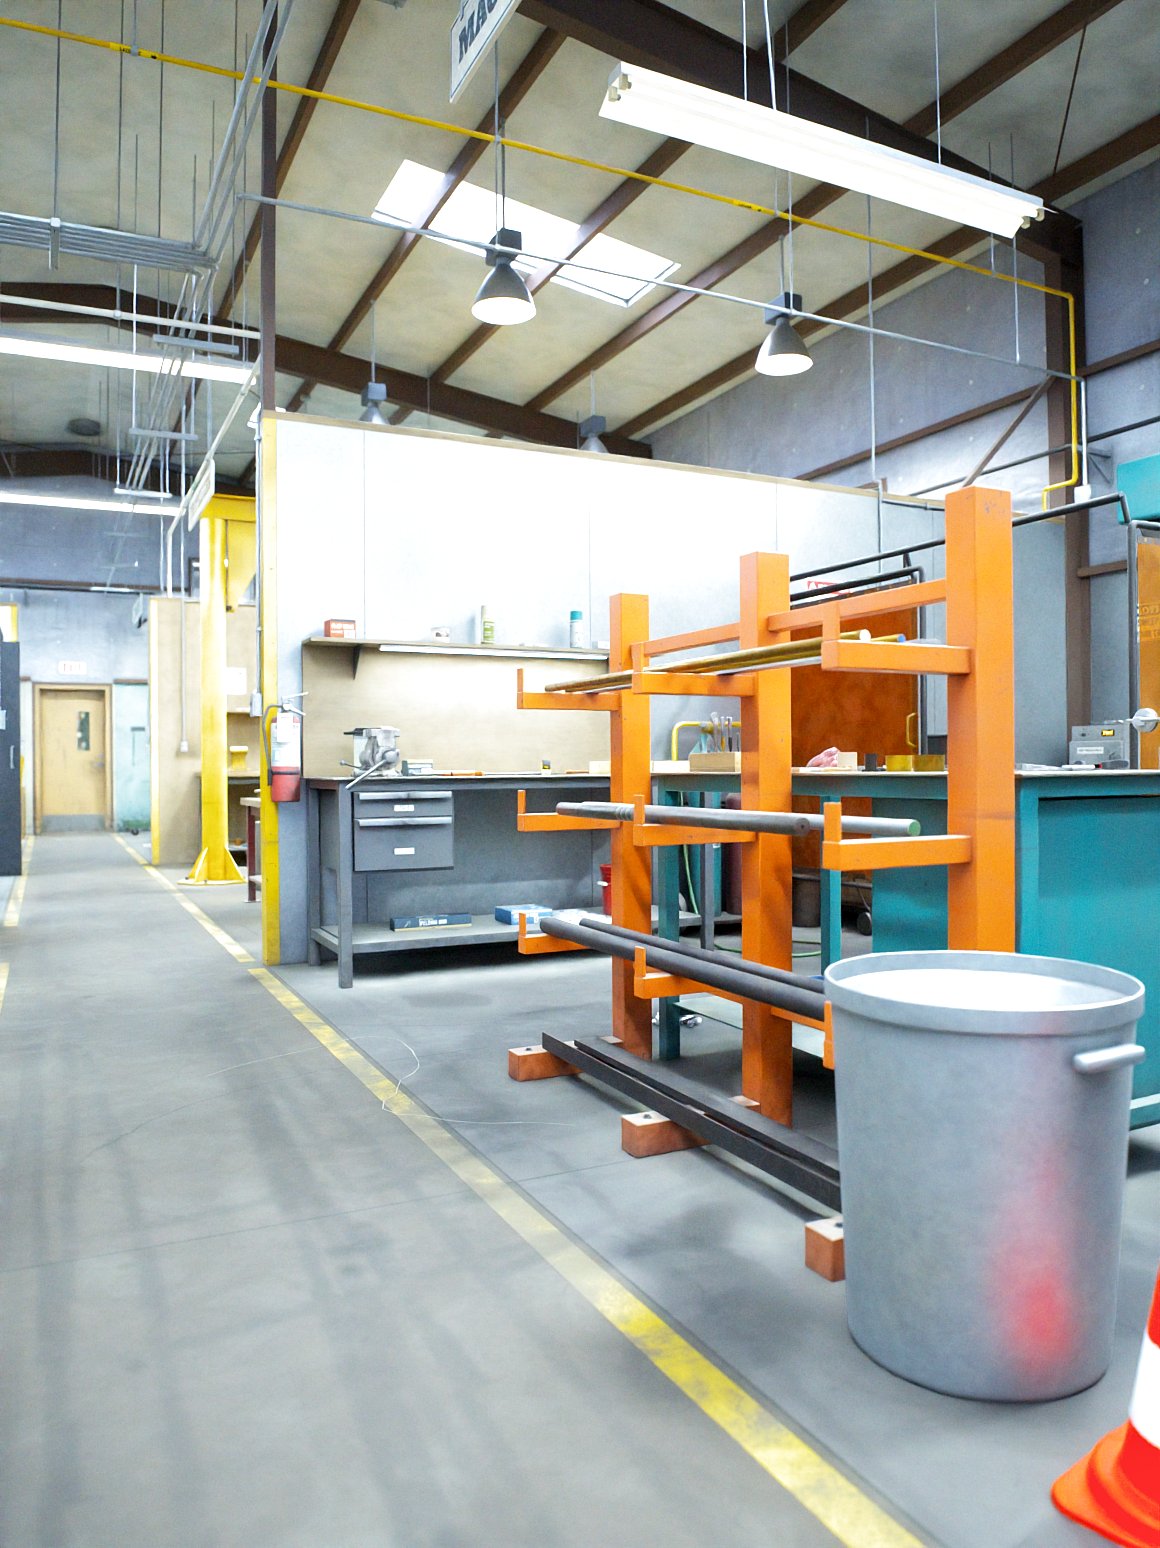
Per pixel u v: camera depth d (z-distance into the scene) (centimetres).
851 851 195.0
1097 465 733.4
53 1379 160.9
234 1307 184.1
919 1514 130.4
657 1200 230.4
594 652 560.4
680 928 586.3
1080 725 761.2
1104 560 745.7
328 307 1068.6
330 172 835.0
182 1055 349.5
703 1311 182.4
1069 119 676.1
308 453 517.3
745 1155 230.9
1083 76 637.0
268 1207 227.2
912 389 910.3
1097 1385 157.4
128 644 1618.6
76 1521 129.3
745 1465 140.9
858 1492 134.8
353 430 526.9
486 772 553.7
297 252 965.7
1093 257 748.3
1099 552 749.2
